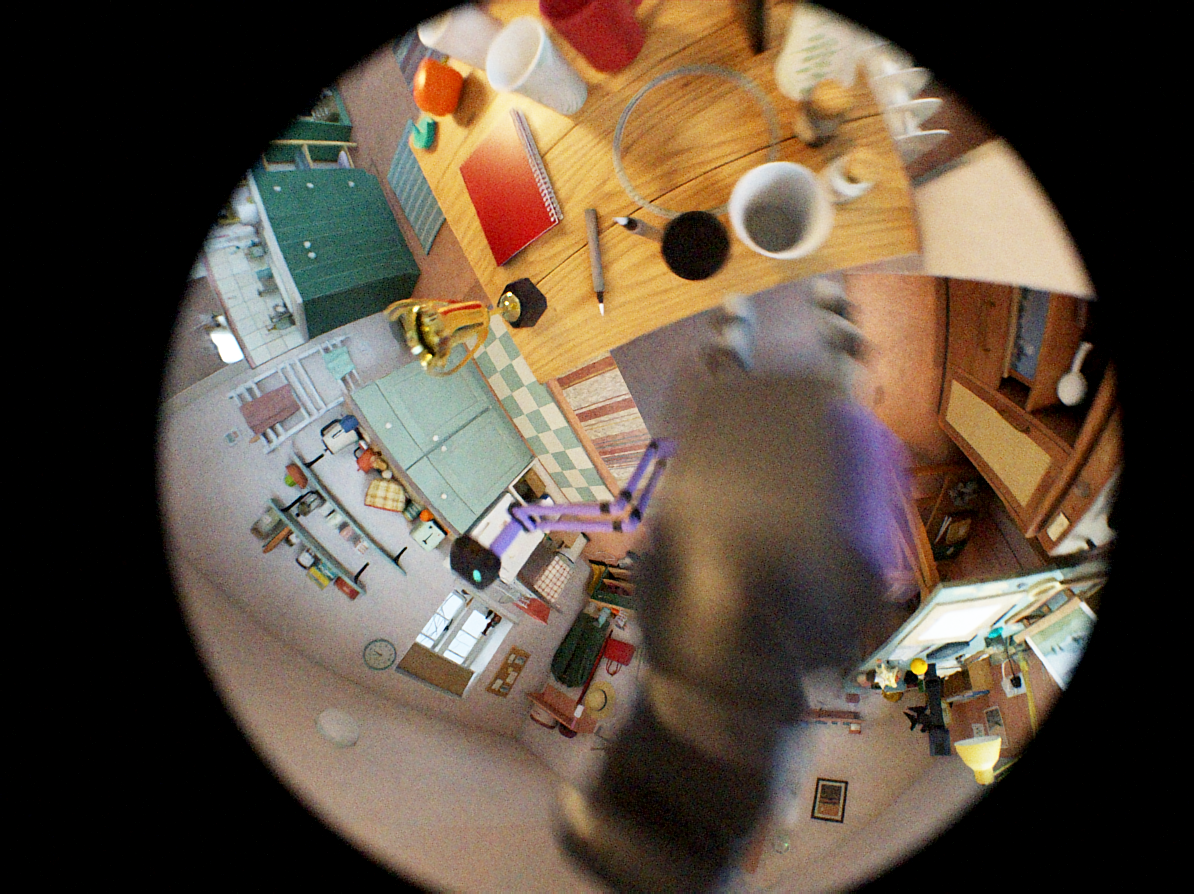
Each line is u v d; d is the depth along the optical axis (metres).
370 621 1.039
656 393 0.553
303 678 0.488
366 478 1.216
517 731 1.639
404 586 1.308
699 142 0.169
